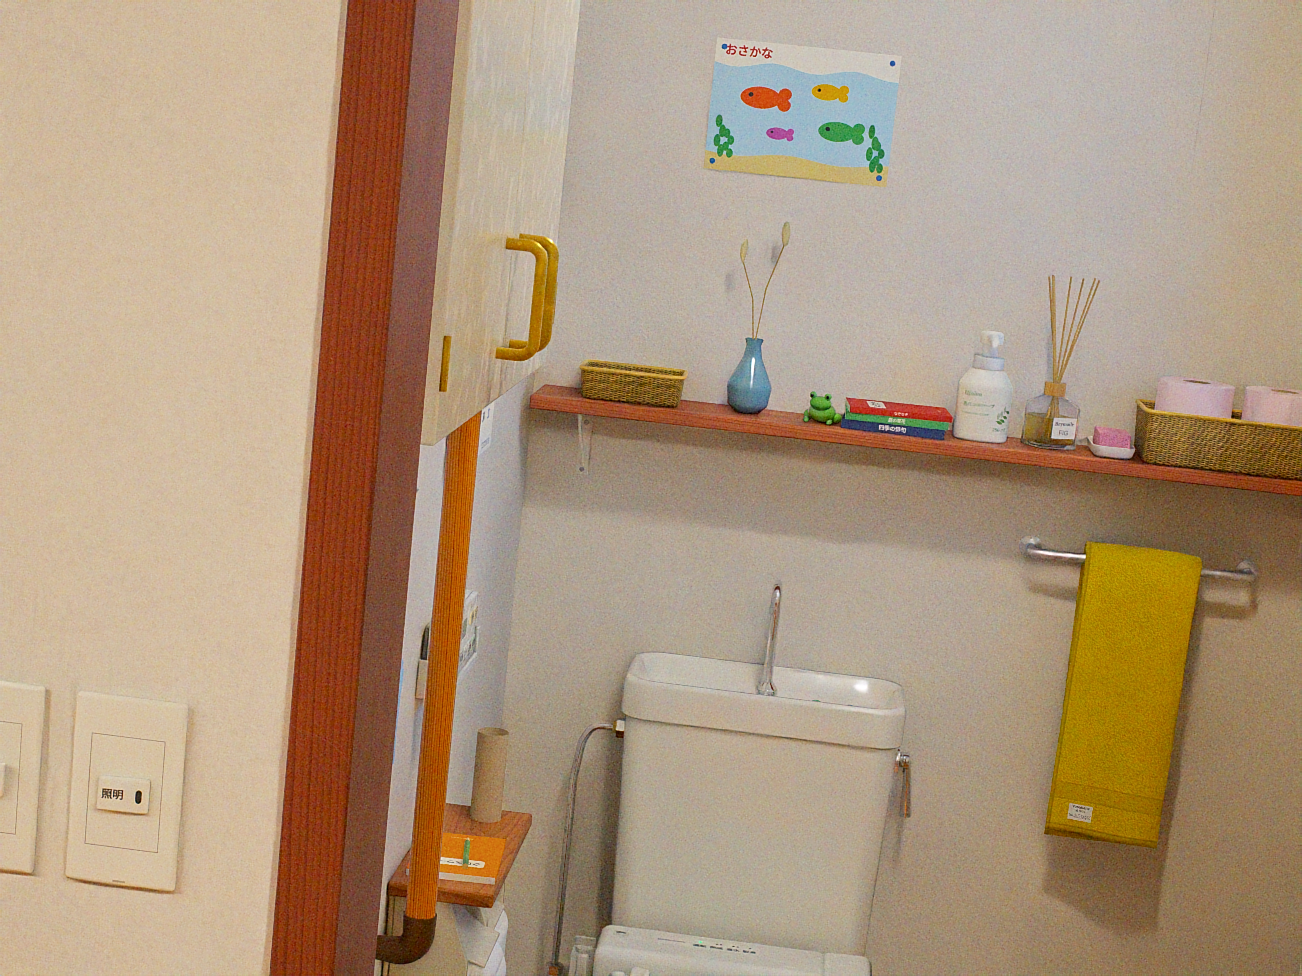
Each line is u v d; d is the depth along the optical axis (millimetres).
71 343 1406
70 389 1411
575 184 3481
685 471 3532
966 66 3403
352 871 1461
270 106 1374
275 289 1390
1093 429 3466
